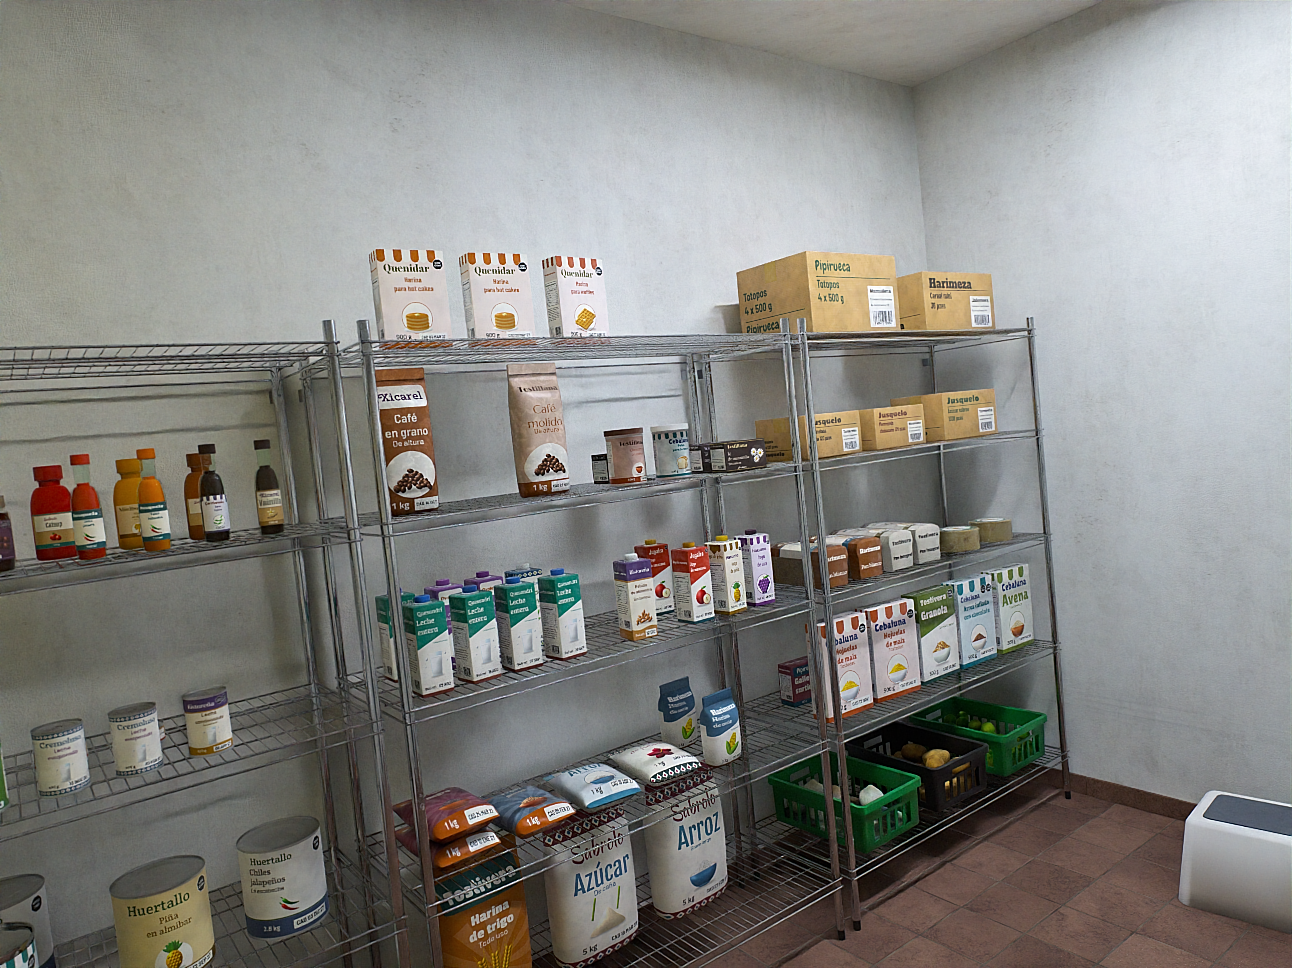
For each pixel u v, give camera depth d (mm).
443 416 2332
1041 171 3155
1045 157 3138
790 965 2426
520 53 2490
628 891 2277
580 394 2584
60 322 1837
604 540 2623
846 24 2909
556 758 2512
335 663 2114
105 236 1888
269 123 2089
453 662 2076
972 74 3324
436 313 1972
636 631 2179
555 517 2526
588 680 2580
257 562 2053
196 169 1995
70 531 1662
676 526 2784
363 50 2226
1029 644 3326
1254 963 2240
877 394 3372
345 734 2120
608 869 2235
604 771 2259
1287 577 2688
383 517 1756
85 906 1841
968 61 3330
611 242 2660
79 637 1845
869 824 2633
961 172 3404
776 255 3069
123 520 1712
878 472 3366
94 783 1549
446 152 2352
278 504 1709
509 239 2458
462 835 1954
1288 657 2709
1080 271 3084
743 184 2984
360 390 2203
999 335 3229
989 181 3317
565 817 2086
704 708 2361
